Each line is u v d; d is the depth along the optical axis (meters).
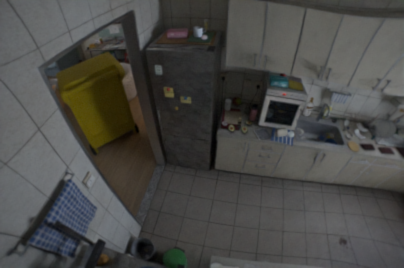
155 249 1.835
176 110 2.000
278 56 1.643
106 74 2.177
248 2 1.370
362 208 2.142
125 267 0.878
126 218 1.749
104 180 1.351
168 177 2.650
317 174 2.281
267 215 2.225
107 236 1.414
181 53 1.543
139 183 2.580
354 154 1.868
